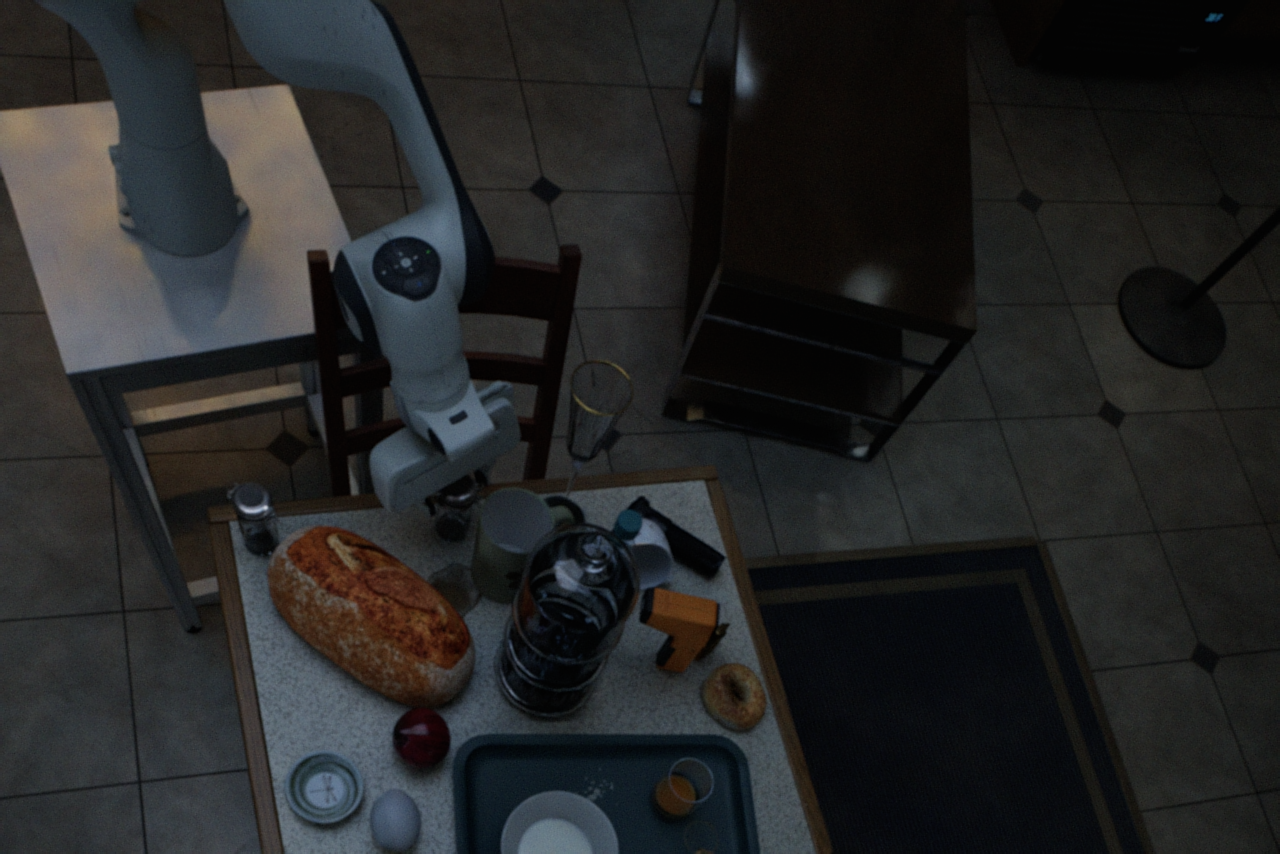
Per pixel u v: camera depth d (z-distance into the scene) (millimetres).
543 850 1085
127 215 1242
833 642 2165
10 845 1709
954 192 1998
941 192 1990
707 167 2268
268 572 1088
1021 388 2492
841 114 1997
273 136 1324
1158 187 2821
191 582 1763
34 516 1884
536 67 2471
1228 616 2415
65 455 1931
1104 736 2236
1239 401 2637
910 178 1984
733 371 2114
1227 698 2342
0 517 1870
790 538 2220
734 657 1233
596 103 2477
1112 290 2661
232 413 1892
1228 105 2995
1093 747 2224
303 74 769
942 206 1980
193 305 1227
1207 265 2768
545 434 1468
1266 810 2271
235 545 1142
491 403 1035
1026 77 2842
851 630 2183
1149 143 2869
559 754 1141
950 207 1983
